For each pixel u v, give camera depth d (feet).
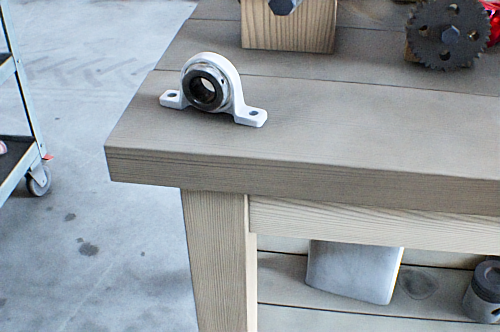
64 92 7.135
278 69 1.986
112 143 1.636
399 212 1.782
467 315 3.091
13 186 4.710
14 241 4.959
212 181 1.654
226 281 2.094
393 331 3.029
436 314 3.109
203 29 2.280
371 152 1.583
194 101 1.704
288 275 3.381
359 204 1.620
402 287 3.281
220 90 1.635
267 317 3.132
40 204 5.370
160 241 4.960
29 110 4.846
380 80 1.919
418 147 1.600
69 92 7.130
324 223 1.866
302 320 3.111
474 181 1.497
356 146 1.606
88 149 6.097
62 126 6.483
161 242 4.950
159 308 4.364
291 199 1.821
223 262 2.026
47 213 5.264
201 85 1.729
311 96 1.833
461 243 1.826
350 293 3.211
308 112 1.754
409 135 1.649
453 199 1.550
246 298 2.142
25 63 7.880
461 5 1.764
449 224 1.780
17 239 4.980
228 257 2.004
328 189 1.602
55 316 4.287
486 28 1.798
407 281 3.316
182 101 1.758
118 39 8.407
